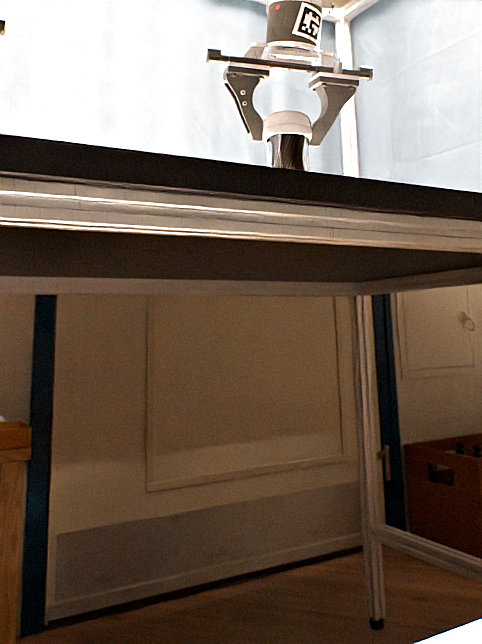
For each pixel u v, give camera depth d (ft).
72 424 5.018
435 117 4.619
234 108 4.954
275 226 1.802
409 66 4.917
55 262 3.123
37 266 3.273
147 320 5.472
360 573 5.581
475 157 4.292
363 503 4.728
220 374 5.730
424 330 7.094
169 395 5.456
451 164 4.465
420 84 4.777
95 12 4.501
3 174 1.437
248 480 5.672
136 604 4.987
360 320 4.954
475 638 1.166
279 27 2.087
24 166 1.453
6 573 3.682
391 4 5.180
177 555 5.230
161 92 4.669
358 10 5.411
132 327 5.407
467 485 5.848
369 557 4.623
